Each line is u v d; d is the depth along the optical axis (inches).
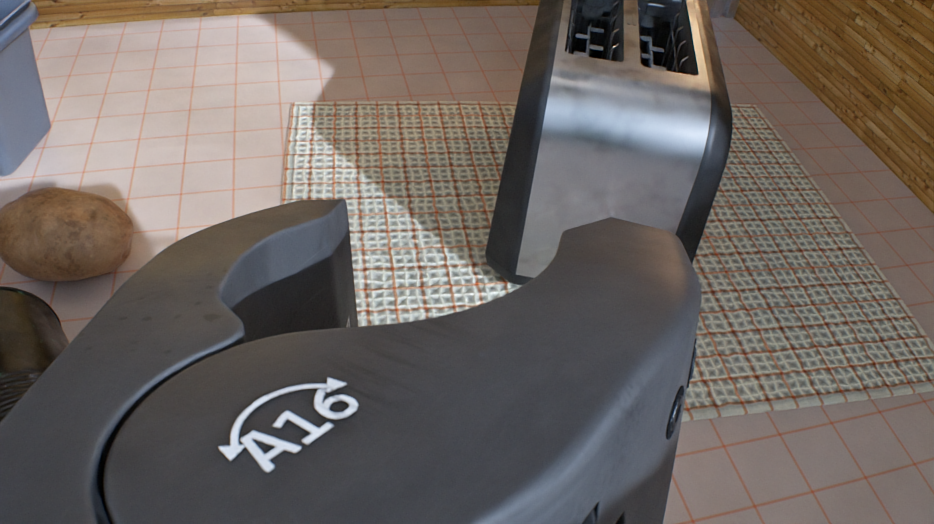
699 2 21.73
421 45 32.64
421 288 21.42
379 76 30.31
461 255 22.59
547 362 3.40
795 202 26.21
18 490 2.60
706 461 17.95
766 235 24.63
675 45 22.64
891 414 19.44
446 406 3.10
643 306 3.92
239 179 24.57
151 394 3.18
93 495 2.66
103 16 31.97
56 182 23.71
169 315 3.84
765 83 33.09
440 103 28.96
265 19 33.44
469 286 21.65
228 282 4.29
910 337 21.59
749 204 25.85
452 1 35.73
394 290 21.27
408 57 31.72
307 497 2.60
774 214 25.55
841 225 25.46
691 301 4.12
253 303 4.78
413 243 22.81
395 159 25.95
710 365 20.16
